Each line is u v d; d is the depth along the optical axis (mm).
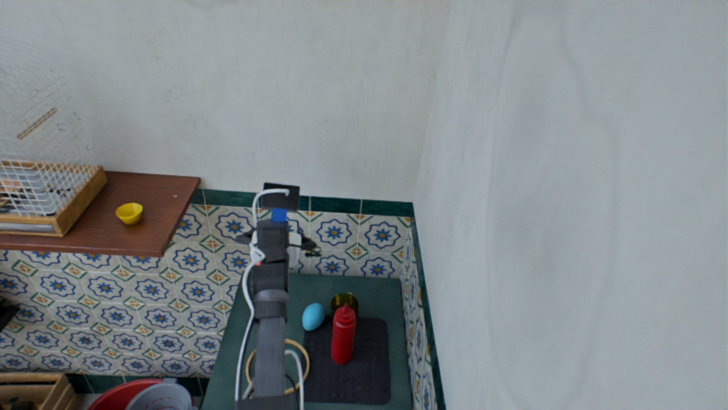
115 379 1845
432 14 962
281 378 632
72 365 1781
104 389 1891
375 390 1100
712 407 253
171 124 1127
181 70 1041
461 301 735
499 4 642
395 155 1179
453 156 844
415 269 1159
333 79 1051
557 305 423
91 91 1075
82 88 1070
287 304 721
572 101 418
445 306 838
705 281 259
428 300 989
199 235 1356
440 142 965
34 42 1007
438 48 1006
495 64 641
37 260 1422
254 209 820
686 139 279
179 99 1085
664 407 285
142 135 1147
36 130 1141
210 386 1082
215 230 1343
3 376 1731
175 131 1139
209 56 1020
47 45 1010
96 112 1109
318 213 1301
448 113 909
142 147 1169
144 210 1095
